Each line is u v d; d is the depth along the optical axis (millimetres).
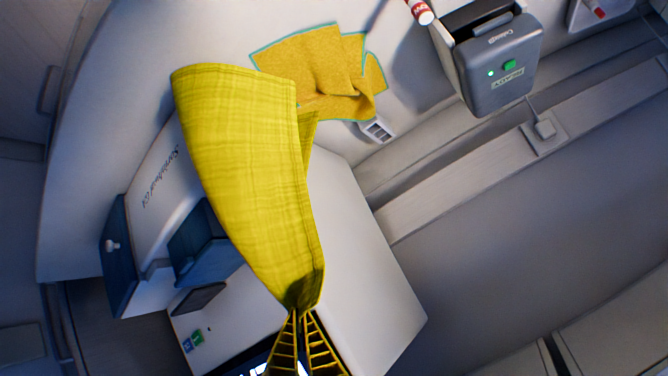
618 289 610
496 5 307
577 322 586
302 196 180
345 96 412
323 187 437
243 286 310
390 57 388
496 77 369
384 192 689
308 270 169
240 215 154
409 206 628
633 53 596
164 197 215
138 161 226
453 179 614
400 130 636
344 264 386
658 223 595
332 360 131
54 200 132
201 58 195
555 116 582
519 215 643
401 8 304
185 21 146
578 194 624
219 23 177
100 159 170
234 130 153
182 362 458
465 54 314
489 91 401
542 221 636
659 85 543
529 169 640
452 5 303
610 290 613
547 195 634
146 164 226
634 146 602
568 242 628
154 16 117
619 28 581
